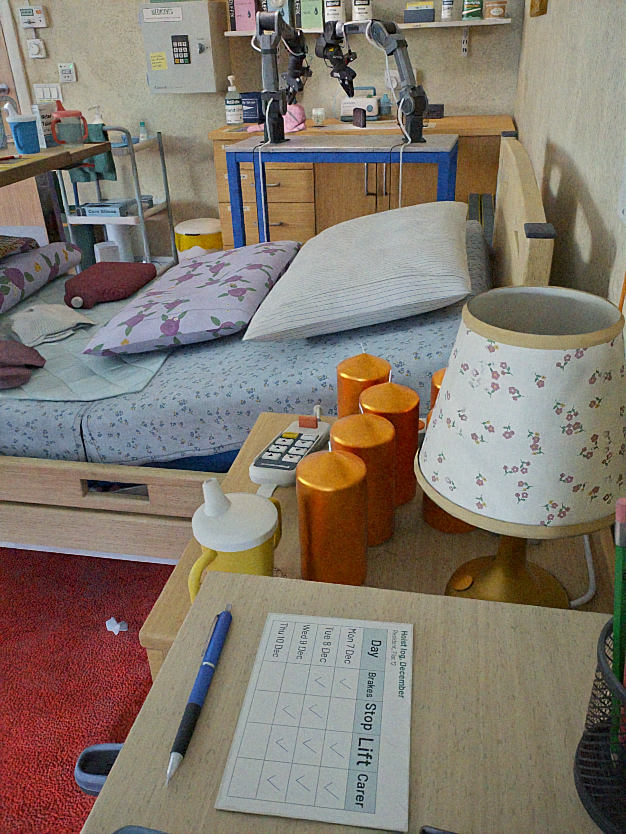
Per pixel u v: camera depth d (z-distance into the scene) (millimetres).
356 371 870
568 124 1455
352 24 2656
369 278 1257
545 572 708
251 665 477
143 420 1287
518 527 542
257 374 1257
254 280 1554
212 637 488
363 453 724
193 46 3153
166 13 3112
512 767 405
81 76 3566
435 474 588
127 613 1718
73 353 1584
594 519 545
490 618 506
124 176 3766
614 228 950
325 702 446
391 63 3262
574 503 536
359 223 1636
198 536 652
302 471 677
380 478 744
